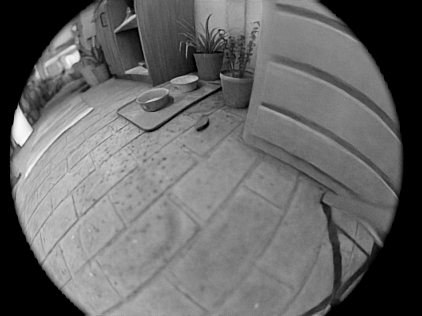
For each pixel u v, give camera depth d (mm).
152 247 186
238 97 395
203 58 536
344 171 175
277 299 118
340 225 175
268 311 106
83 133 418
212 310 120
